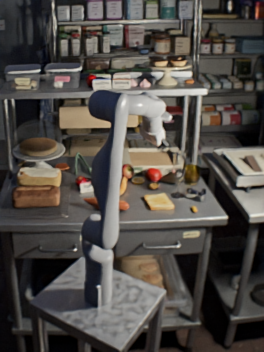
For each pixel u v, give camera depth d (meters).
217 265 2.230
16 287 1.778
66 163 2.192
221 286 2.053
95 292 1.281
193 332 1.848
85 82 2.050
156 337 1.392
